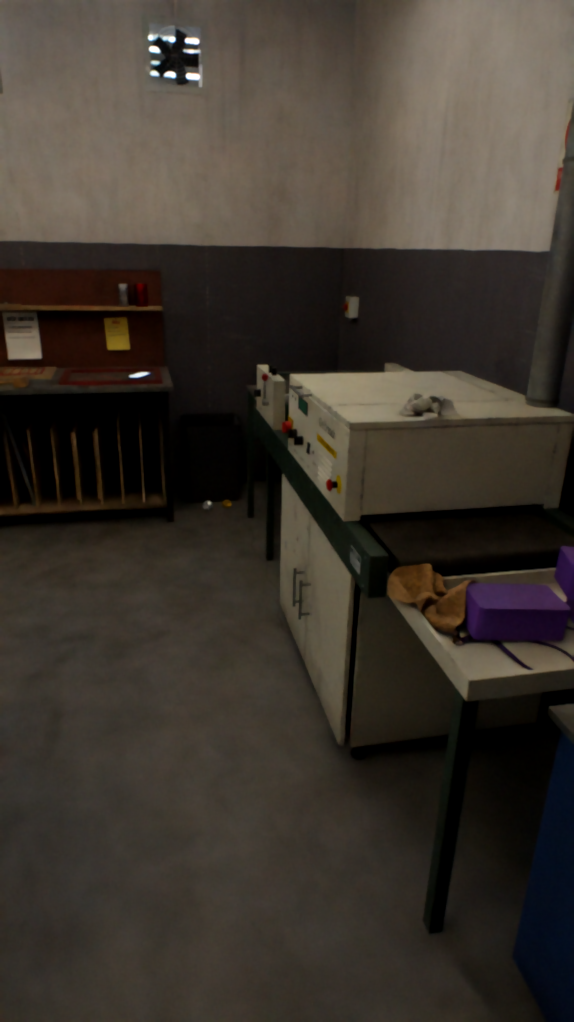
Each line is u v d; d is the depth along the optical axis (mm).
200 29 3985
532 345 2456
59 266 4238
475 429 2024
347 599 2057
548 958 1436
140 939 1703
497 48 2568
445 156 3035
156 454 4816
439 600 1679
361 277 4239
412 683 2211
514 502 2150
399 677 2190
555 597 1648
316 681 2516
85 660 2838
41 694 2619
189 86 4013
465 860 1942
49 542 3950
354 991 1594
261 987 1598
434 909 1696
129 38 3875
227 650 2929
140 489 4485
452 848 1625
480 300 2805
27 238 4144
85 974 1619
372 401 2206
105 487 4509
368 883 1866
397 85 3514
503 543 1950
